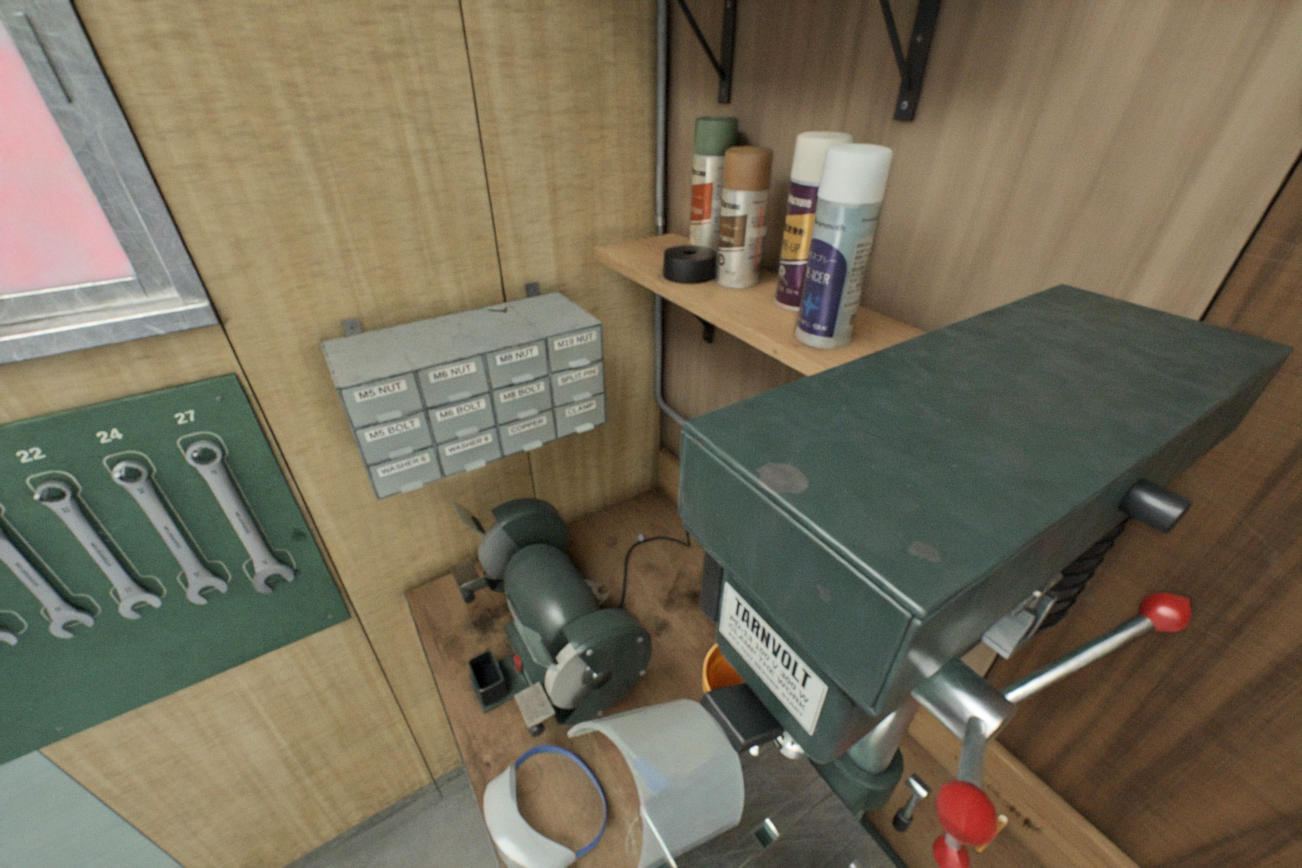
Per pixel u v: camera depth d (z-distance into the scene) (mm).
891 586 214
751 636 350
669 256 822
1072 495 256
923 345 387
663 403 1276
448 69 777
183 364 777
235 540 922
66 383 719
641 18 881
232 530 912
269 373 840
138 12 602
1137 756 630
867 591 225
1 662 823
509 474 1179
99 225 688
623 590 1150
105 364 731
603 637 785
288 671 1119
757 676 361
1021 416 312
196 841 1203
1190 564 532
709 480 303
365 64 726
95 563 827
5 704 854
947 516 245
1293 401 441
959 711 322
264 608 1010
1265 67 401
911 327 694
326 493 981
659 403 1279
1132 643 597
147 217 678
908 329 689
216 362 797
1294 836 528
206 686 1037
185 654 971
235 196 720
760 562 285
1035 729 731
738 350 1013
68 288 696
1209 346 384
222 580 918
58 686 883
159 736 1034
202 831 1199
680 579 1180
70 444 742
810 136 634
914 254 670
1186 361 366
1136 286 501
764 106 793
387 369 779
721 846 555
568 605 872
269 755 1197
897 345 387
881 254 708
